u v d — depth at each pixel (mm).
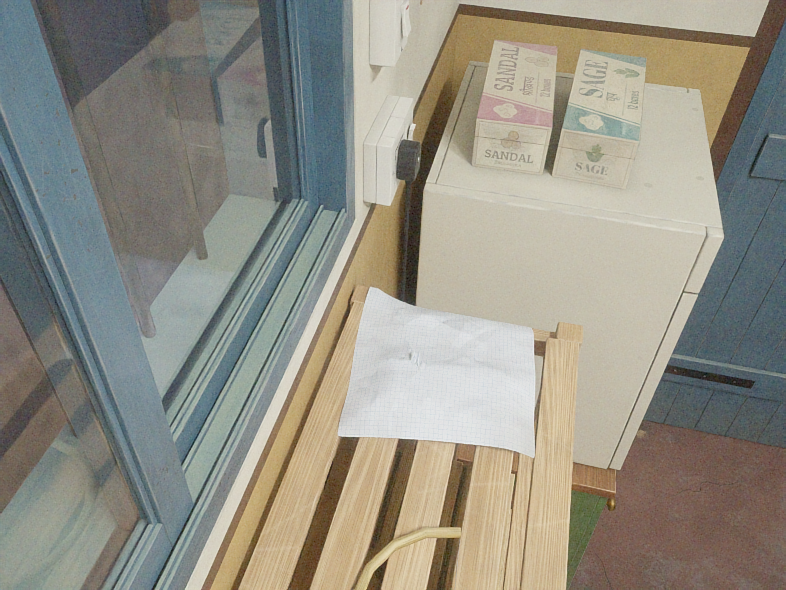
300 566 854
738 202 1648
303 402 781
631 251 1062
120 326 392
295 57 677
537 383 1304
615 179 1082
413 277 1532
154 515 489
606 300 1136
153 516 488
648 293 1107
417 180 1331
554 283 1136
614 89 1146
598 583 1842
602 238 1058
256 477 659
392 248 1188
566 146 1068
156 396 450
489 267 1144
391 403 762
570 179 1104
